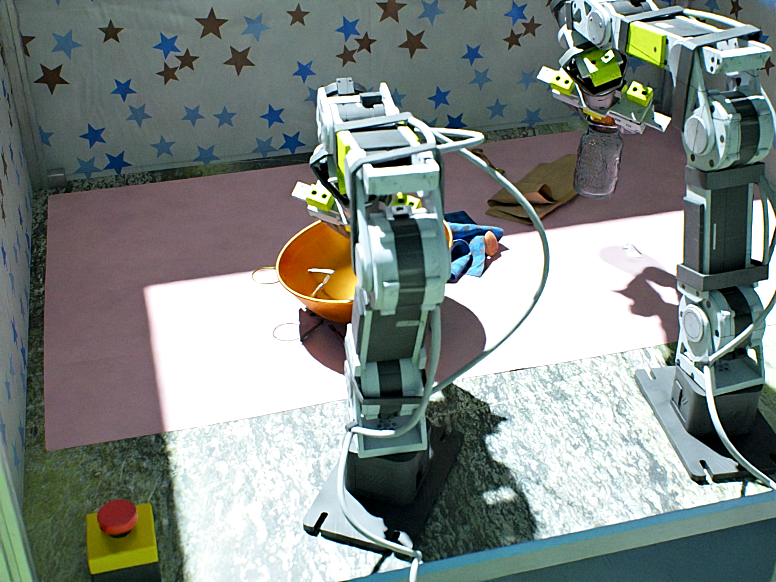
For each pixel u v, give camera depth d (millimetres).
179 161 1947
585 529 1165
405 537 1140
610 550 1209
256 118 1943
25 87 1774
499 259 1660
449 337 1478
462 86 2021
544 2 1975
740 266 1230
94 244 1708
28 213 1745
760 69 1841
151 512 1115
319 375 1405
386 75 1967
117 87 1845
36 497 1211
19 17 1741
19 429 1264
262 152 1982
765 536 1927
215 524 1173
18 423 1263
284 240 1715
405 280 931
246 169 1944
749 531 1938
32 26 1754
